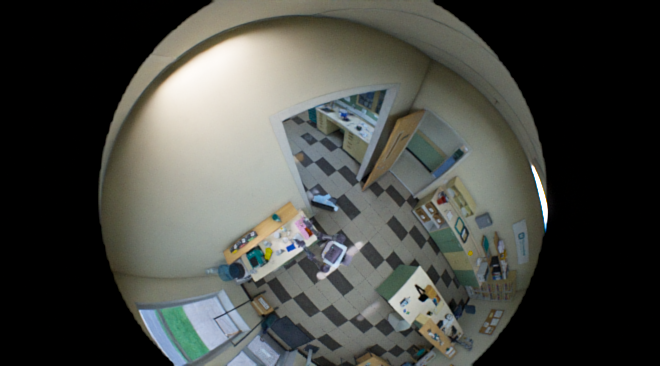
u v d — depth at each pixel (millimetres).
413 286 1553
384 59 574
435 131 2355
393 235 2644
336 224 2801
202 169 513
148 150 172
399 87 986
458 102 820
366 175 3155
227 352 497
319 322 1922
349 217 2853
